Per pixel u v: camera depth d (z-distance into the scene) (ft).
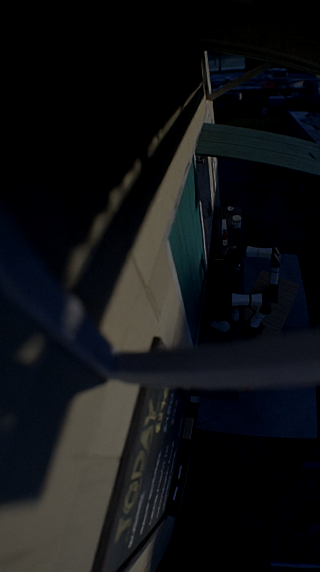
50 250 0.836
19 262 0.567
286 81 41.529
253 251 4.997
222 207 8.326
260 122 23.925
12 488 0.574
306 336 0.637
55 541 0.708
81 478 0.995
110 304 1.330
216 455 5.788
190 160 3.588
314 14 0.971
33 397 0.745
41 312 0.662
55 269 0.871
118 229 1.407
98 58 0.944
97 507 1.098
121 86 1.223
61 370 0.914
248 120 24.838
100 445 1.194
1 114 0.536
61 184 0.858
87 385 1.103
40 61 0.615
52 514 0.733
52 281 0.702
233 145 4.359
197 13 1.105
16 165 0.631
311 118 14.517
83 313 0.874
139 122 1.548
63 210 0.889
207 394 4.416
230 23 1.118
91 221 1.094
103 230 1.235
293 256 9.973
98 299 1.202
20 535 0.545
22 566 0.502
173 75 2.385
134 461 1.597
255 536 4.045
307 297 8.501
